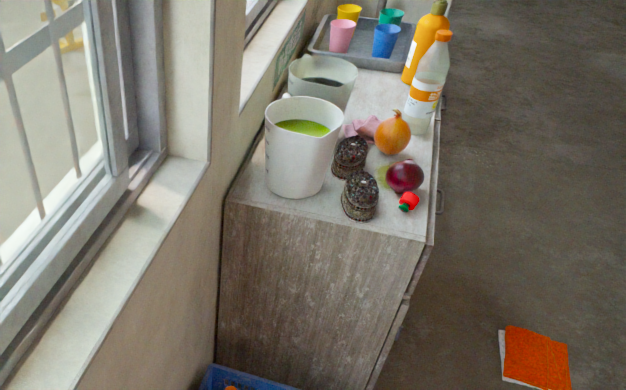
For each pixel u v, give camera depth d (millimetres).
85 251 779
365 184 1066
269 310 1310
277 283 1237
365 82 1508
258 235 1160
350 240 1079
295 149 1026
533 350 1848
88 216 763
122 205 857
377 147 1219
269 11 1526
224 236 1199
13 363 653
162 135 950
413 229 1045
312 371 1409
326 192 1139
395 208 1094
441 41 1153
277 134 1027
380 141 1194
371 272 1115
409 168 1078
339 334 1276
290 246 1148
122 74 837
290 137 1011
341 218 1075
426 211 1084
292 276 1205
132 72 867
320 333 1298
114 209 849
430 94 1219
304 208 1101
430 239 1054
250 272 1246
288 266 1189
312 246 1126
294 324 1311
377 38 1553
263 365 1471
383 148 1199
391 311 1167
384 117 1363
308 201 1118
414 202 1063
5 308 634
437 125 1369
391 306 1157
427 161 1215
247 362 1488
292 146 1024
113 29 700
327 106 1088
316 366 1389
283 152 1045
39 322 690
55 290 723
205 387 1303
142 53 844
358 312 1205
